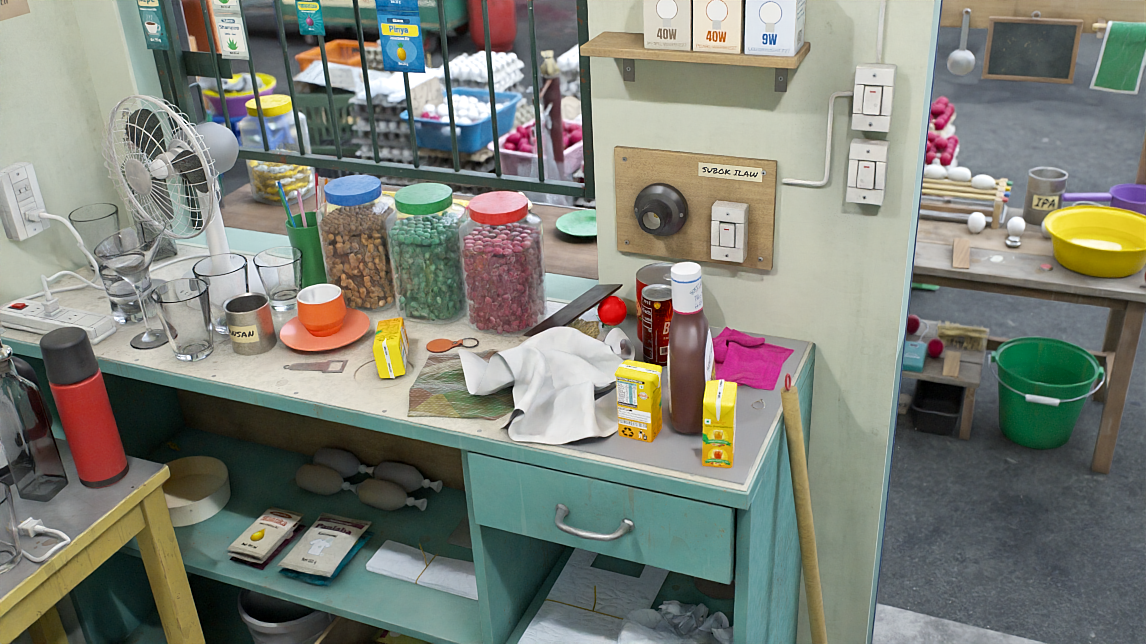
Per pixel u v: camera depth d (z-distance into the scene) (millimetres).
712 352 1514
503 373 1577
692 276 1444
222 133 1898
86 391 1687
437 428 1585
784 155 1631
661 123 1686
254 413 2356
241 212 2365
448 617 1888
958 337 3185
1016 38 2847
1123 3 2746
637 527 1518
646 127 1699
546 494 1559
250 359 1789
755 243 1701
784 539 1743
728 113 1636
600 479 1508
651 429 1506
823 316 1727
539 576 1933
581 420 1517
